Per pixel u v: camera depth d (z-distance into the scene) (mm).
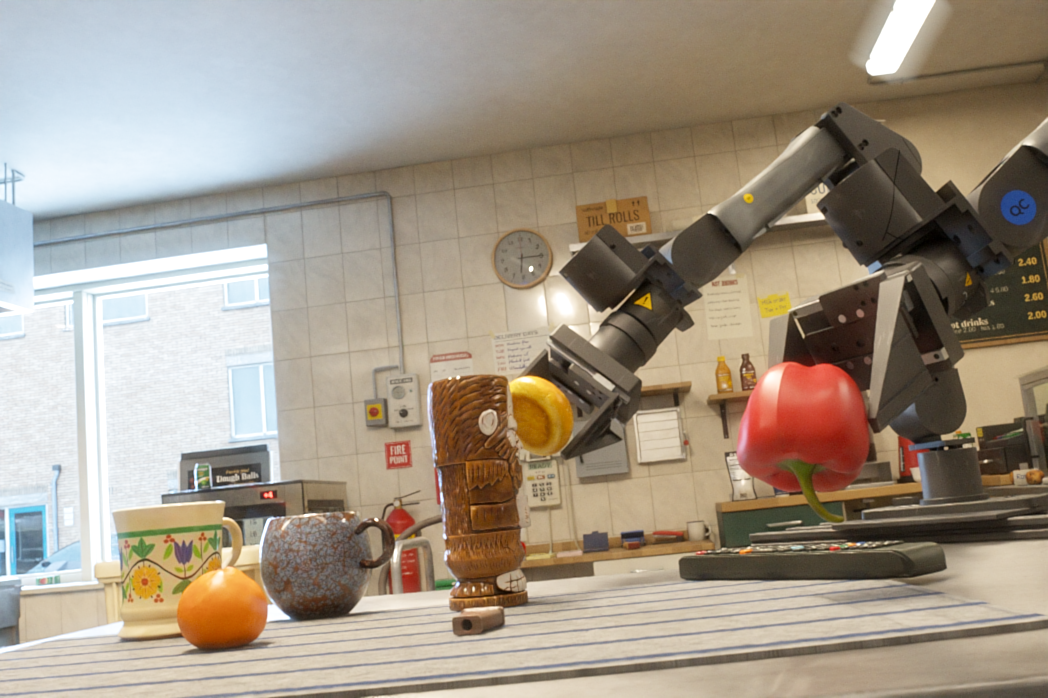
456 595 777
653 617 608
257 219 5183
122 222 5283
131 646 737
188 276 5475
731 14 3817
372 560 830
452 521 783
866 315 664
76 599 5019
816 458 593
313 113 4348
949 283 703
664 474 4728
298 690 460
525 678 446
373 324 5020
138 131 4337
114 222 5289
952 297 704
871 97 4797
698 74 4344
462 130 4716
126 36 3513
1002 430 4017
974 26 4112
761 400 613
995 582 626
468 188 5057
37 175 4710
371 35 3703
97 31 3456
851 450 592
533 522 4776
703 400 4754
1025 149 733
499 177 5044
